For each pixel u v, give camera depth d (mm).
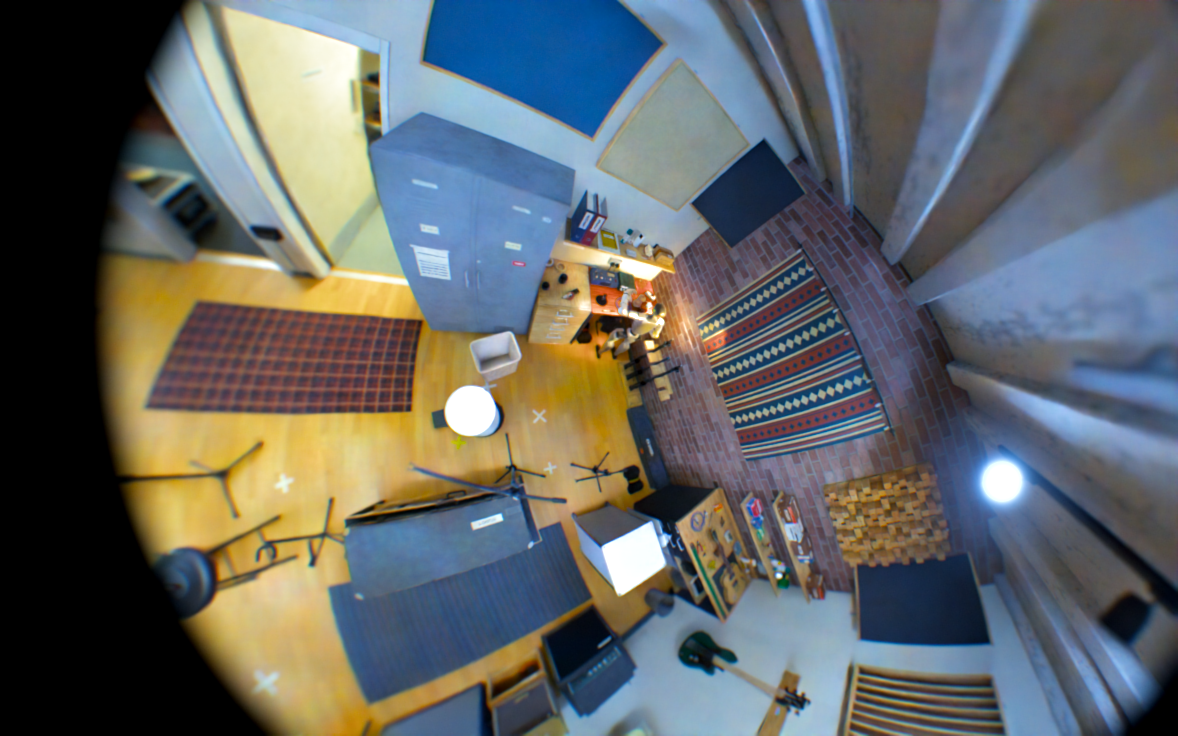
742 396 1697
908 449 837
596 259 1982
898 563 592
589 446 1848
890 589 485
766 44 483
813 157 1138
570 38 405
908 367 938
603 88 673
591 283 1909
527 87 511
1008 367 327
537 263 1153
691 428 2058
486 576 524
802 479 1268
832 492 1016
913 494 699
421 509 398
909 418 879
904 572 517
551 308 1515
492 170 604
